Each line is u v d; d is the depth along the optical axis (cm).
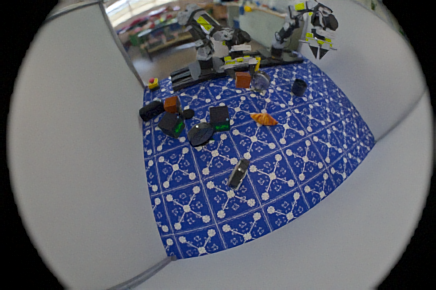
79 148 20.7
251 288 12.3
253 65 57.0
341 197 30.5
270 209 44.1
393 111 27.6
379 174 19.0
